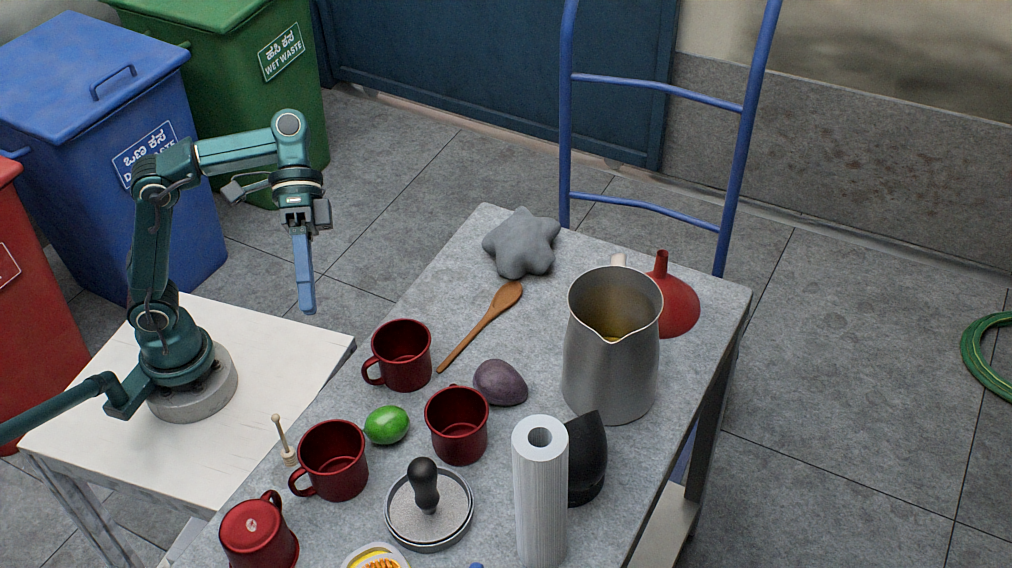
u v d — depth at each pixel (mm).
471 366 1365
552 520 1039
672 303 1383
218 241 2653
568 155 1820
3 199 1959
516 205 2863
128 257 1281
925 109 2380
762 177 2767
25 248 2057
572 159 3013
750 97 1557
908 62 2326
